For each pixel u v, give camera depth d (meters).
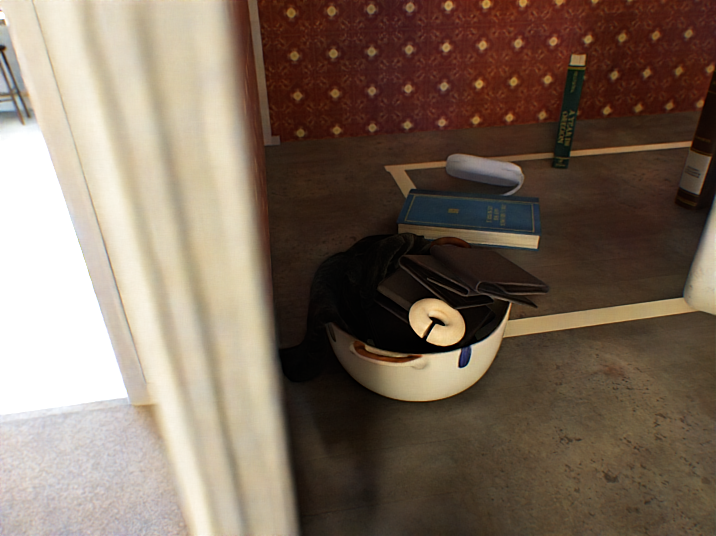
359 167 1.239
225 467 0.131
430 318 0.555
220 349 0.119
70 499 1.579
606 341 0.688
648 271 0.827
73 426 1.820
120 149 0.091
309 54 1.313
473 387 0.624
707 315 0.729
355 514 0.490
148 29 0.086
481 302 0.597
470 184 1.136
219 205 0.097
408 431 0.571
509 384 0.627
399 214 0.953
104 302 1.674
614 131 1.412
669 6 1.389
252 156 0.598
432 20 1.317
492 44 1.368
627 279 0.810
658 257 0.862
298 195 1.111
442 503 0.497
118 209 0.095
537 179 1.149
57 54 0.082
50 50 1.320
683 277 0.810
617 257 0.865
